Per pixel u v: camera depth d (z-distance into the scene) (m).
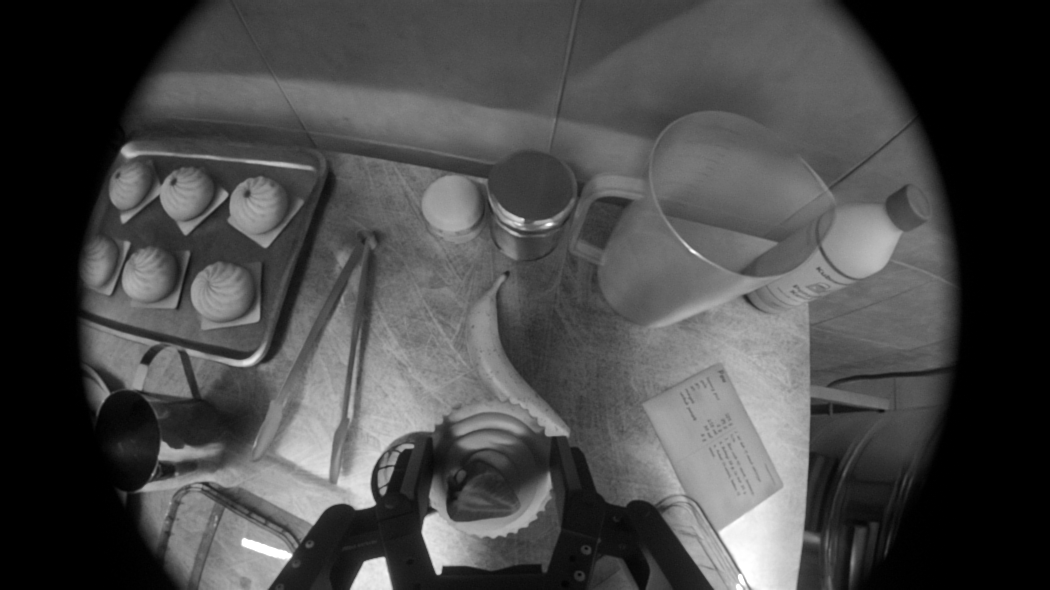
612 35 0.274
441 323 0.406
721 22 0.244
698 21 0.248
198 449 0.315
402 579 0.100
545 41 0.291
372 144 0.458
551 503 0.363
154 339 0.363
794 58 0.252
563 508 0.147
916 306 0.556
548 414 0.359
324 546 0.113
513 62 0.315
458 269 0.424
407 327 0.402
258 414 0.367
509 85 0.340
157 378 0.368
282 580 0.100
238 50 0.334
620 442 0.383
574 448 0.175
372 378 0.386
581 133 0.381
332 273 0.414
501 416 0.188
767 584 0.349
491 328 0.377
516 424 0.186
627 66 0.297
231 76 0.371
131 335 0.359
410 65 0.335
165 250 0.388
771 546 0.361
